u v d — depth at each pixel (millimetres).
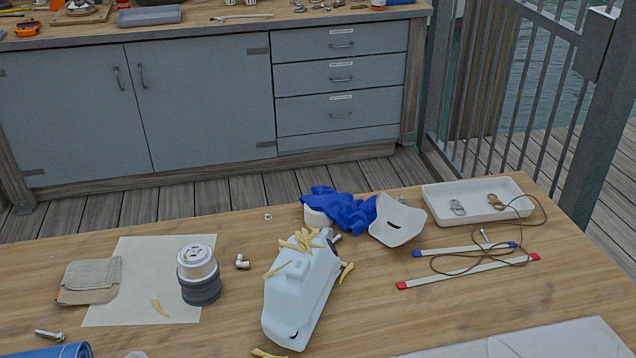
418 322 1040
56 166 2533
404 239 1218
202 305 1080
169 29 2232
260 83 2519
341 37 2475
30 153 2466
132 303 1091
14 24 2307
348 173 2874
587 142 1613
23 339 1017
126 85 2379
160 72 2379
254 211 1349
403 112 2779
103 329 1035
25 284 1141
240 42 2381
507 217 1297
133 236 1271
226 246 1237
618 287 1113
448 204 1360
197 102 2503
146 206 2642
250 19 2328
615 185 2746
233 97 2530
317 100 2641
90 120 2437
